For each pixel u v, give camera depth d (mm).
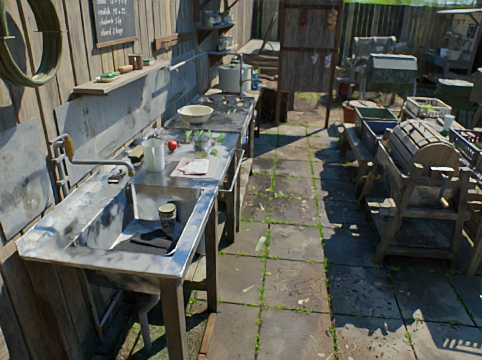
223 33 4889
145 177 1749
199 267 2068
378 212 2784
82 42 1527
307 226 2910
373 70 5162
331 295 2201
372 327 1965
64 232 1304
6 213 1134
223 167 1872
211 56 4092
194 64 3420
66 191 1438
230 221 2600
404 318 2029
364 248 2646
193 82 3425
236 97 3468
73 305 1583
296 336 1915
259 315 2045
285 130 5211
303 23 4689
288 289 2245
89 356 1738
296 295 2198
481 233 2203
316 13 4691
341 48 8753
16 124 1168
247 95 3800
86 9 1533
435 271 2407
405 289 2246
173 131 2401
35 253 1184
